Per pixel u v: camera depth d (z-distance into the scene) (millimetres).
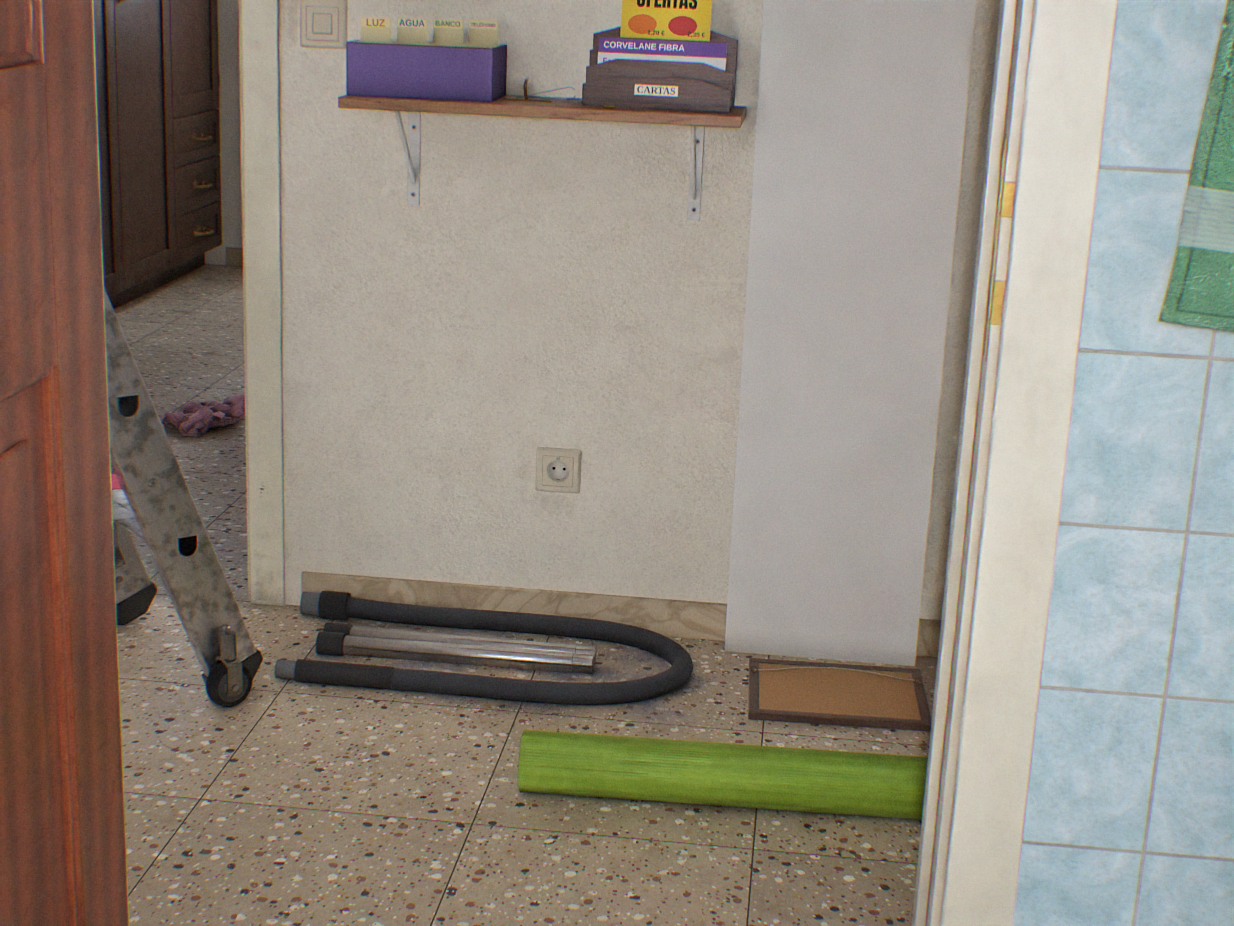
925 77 2920
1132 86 1417
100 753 1616
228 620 2914
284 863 2424
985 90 2973
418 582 3315
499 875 2416
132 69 5802
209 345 5483
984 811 1586
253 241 3174
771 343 3069
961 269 3057
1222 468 1491
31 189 1384
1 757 1403
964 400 1547
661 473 3217
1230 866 1586
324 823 2539
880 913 2359
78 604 1539
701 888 2404
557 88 3053
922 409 3070
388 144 3112
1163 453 1493
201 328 5717
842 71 2933
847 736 2896
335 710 2915
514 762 2755
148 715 2867
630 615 3285
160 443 2760
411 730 2852
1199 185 1358
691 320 3135
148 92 5956
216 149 6657
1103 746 1569
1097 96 1410
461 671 3093
